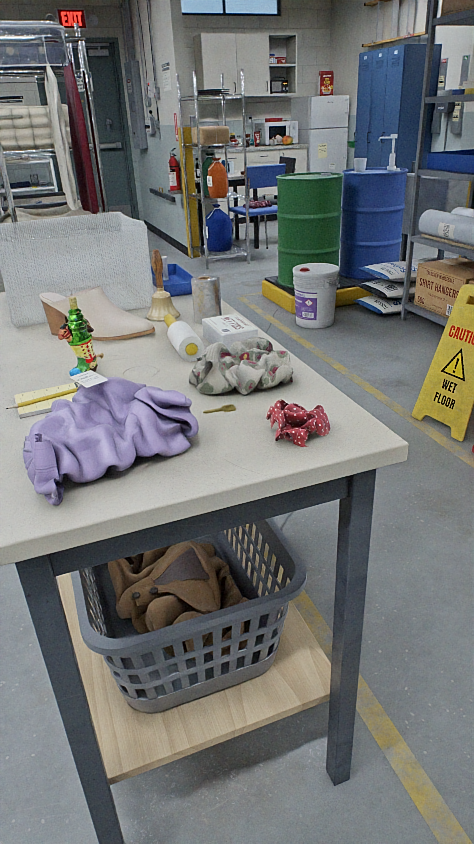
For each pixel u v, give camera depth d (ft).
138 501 2.368
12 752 4.369
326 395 3.180
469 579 5.774
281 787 4.065
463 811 3.881
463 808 3.898
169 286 4.973
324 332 12.369
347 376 10.279
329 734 3.911
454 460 7.716
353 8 22.853
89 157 8.868
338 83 24.886
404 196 13.677
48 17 20.738
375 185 13.156
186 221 18.902
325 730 4.426
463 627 5.247
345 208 13.825
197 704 3.720
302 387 3.284
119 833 3.374
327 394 3.191
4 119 9.778
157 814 3.940
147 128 20.322
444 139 19.547
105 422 2.675
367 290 13.152
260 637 4.160
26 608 5.662
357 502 2.881
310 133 24.260
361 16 22.486
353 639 3.370
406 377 10.145
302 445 2.692
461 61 18.255
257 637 4.161
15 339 4.211
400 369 10.465
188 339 3.626
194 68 23.376
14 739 4.461
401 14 20.370
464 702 4.588
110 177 24.349
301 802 3.972
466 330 7.987
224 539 4.919
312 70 25.050
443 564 5.977
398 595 5.621
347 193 13.647
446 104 18.767
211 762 4.242
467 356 7.987
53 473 2.335
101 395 2.741
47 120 9.977
